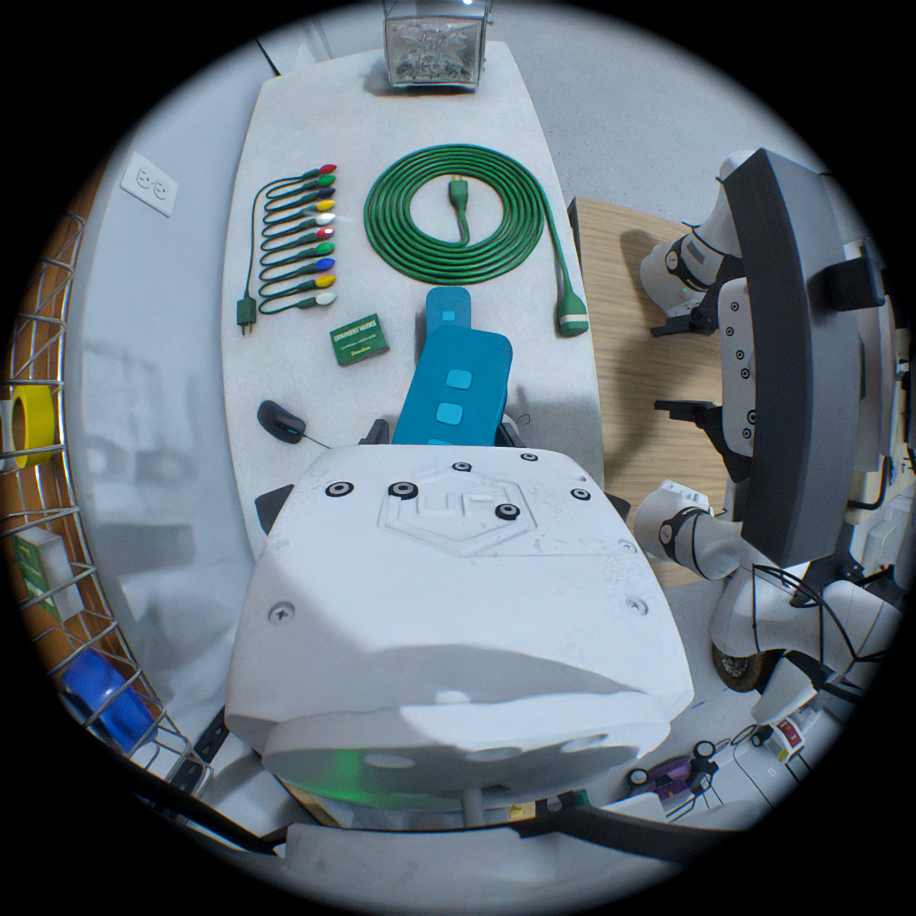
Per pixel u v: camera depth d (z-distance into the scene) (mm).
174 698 233
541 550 68
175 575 309
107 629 93
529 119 374
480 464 106
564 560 66
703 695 1453
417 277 411
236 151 373
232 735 300
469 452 114
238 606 428
